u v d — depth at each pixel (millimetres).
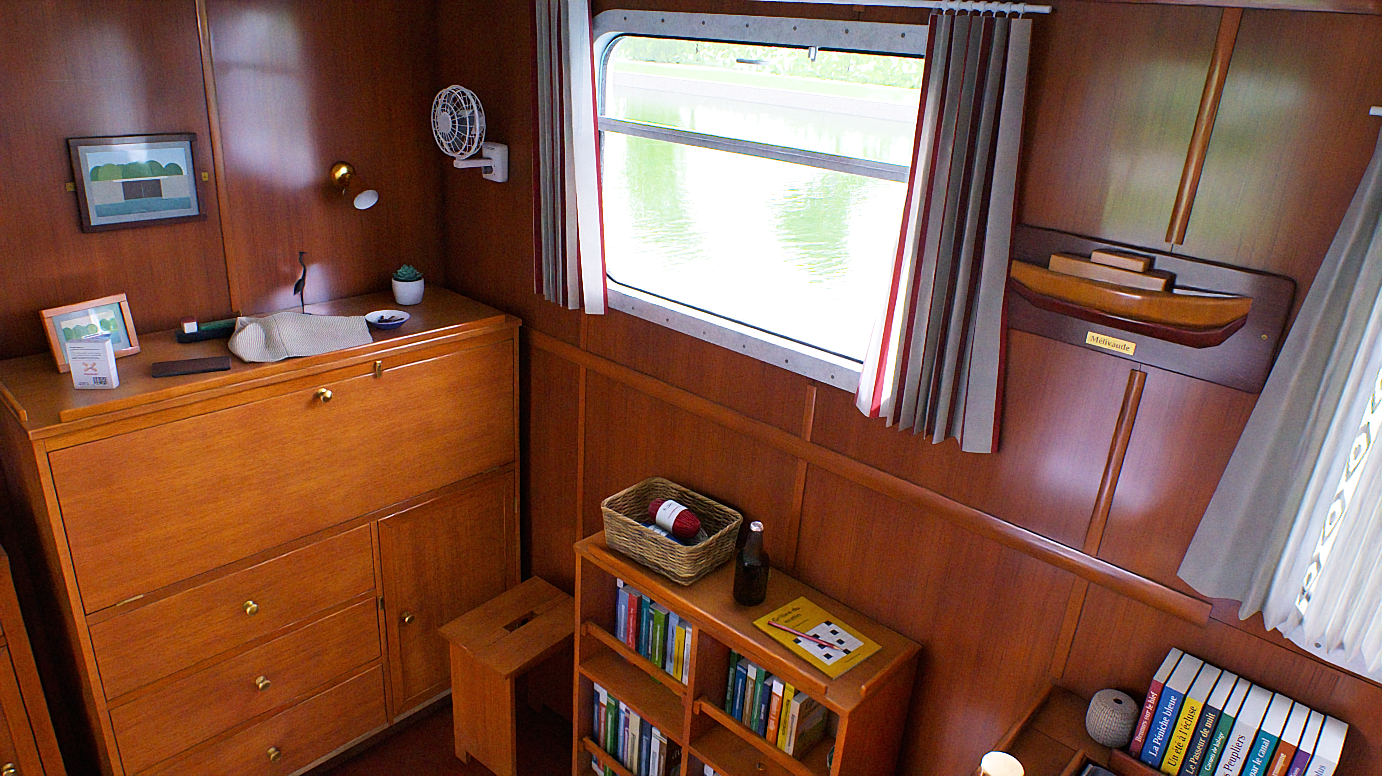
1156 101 1246
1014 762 1220
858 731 1636
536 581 2481
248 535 1936
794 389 1819
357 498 2119
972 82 1360
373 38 2236
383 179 2375
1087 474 1443
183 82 1946
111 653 1784
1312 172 1140
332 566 2123
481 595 2531
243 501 1904
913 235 1514
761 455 1924
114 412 1647
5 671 1726
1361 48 1074
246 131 2077
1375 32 1060
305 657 2142
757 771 1860
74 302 1916
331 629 2175
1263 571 1245
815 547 1881
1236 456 1263
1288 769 1252
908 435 1659
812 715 1875
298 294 2295
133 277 1990
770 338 1849
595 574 2079
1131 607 1444
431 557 2351
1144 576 1418
